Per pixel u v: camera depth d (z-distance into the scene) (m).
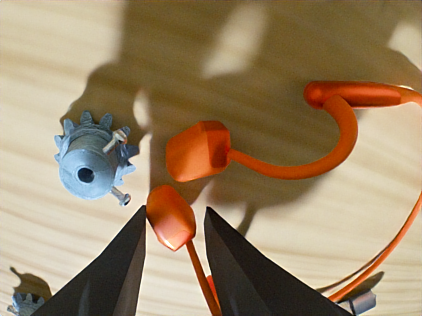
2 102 0.106
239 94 0.118
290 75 0.117
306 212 0.148
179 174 0.110
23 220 0.132
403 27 0.111
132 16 0.100
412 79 0.123
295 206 0.146
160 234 0.121
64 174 0.101
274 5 0.104
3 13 0.091
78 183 0.104
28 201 0.128
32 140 0.115
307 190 0.142
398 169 0.145
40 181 0.124
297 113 0.124
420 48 0.116
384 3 0.105
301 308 0.071
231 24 0.106
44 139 0.116
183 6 0.101
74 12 0.096
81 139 0.105
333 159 0.083
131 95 0.113
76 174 0.102
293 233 0.154
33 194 0.126
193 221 0.124
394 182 0.149
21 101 0.107
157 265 0.153
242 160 0.103
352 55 0.115
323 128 0.129
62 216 0.133
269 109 0.122
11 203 0.127
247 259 0.093
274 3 0.103
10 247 0.139
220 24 0.105
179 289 0.163
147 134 0.121
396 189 0.151
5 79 0.102
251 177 0.135
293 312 0.069
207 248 0.122
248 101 0.120
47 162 0.121
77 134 0.107
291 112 0.124
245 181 0.136
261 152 0.130
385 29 0.111
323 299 0.074
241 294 0.088
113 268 0.082
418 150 0.141
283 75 0.116
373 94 0.108
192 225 0.122
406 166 0.145
